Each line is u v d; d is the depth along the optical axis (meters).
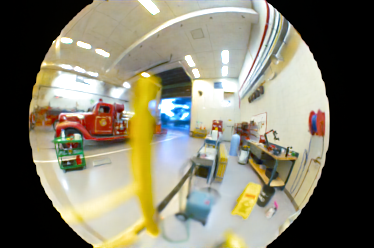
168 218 0.734
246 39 2.202
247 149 2.403
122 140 4.413
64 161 0.732
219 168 1.608
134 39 3.034
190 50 4.206
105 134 2.964
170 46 3.938
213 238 0.365
